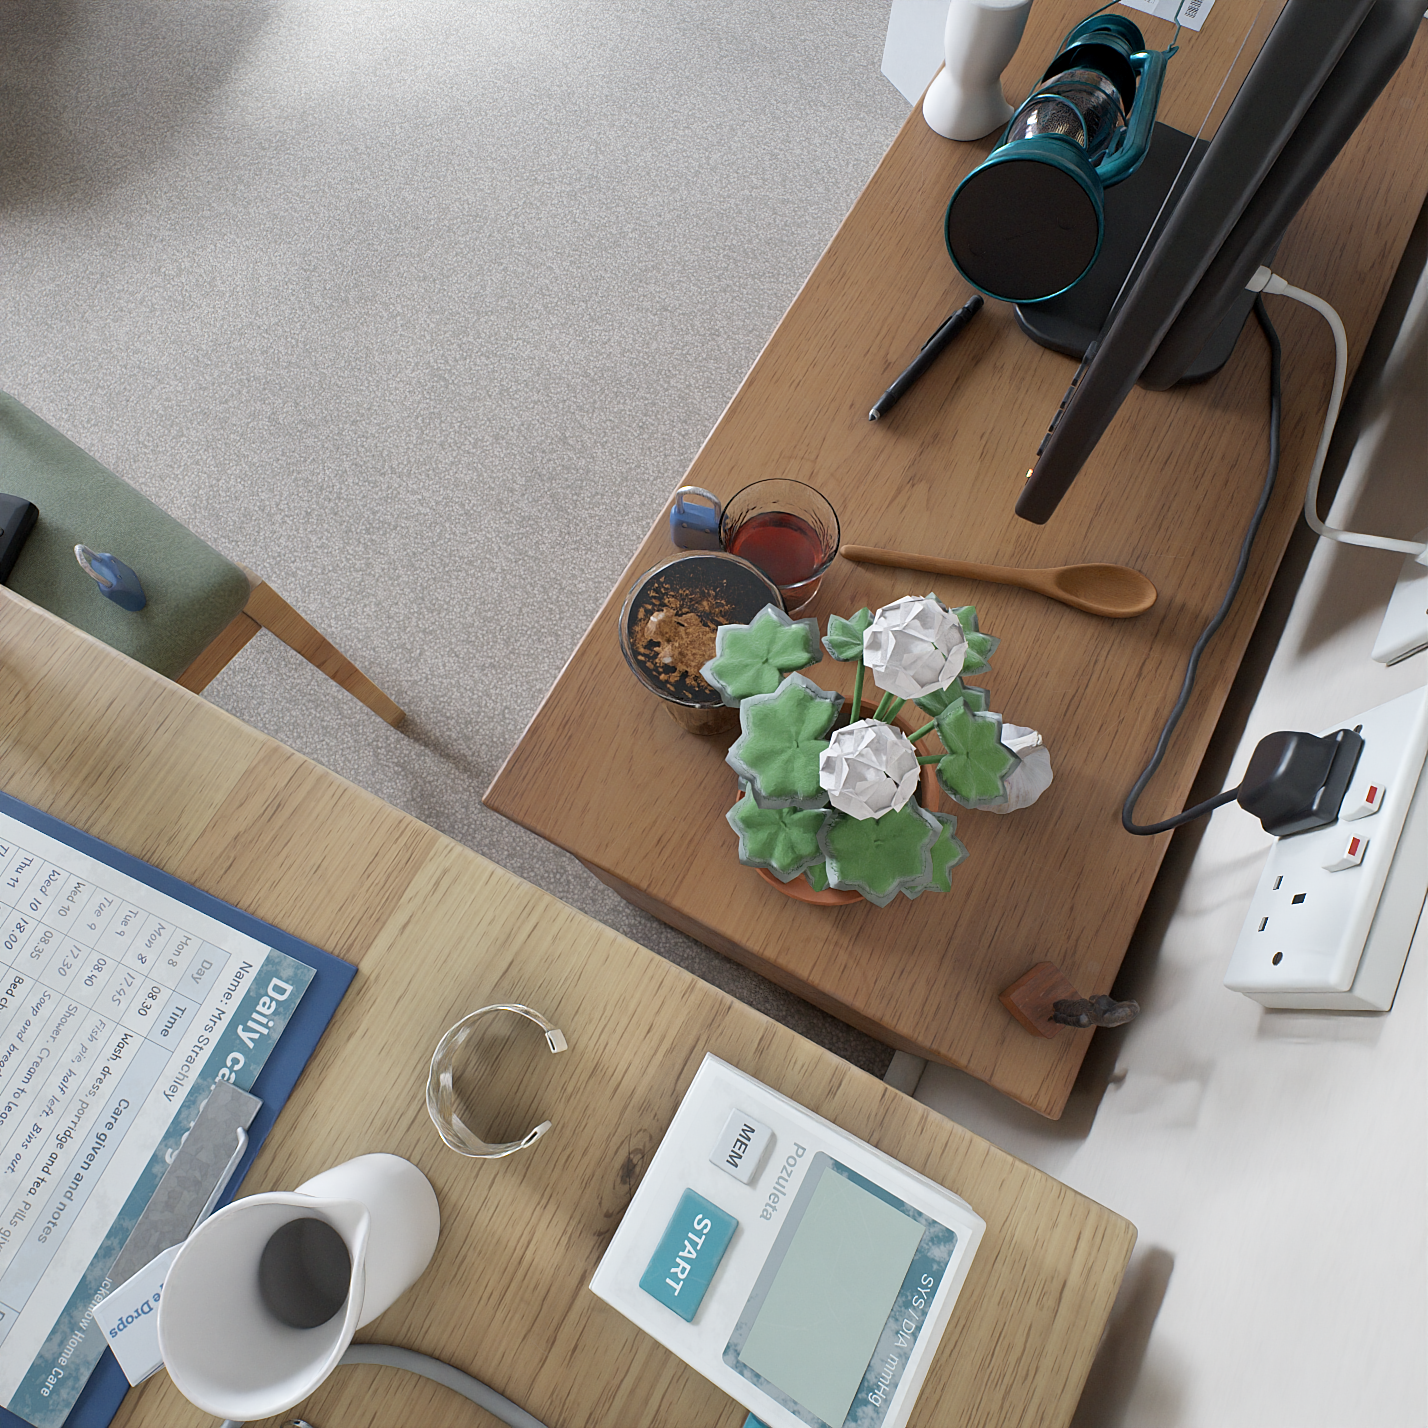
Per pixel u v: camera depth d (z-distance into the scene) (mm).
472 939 450
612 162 1545
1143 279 411
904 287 734
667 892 594
